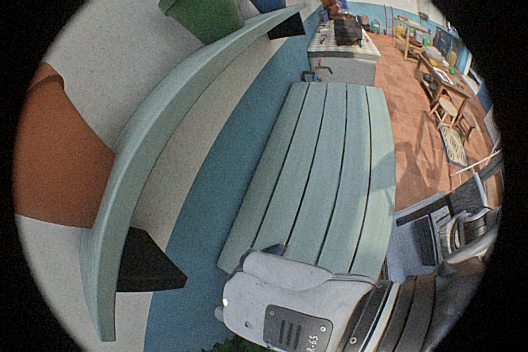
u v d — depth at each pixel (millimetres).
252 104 421
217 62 103
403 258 552
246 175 476
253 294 74
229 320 76
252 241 399
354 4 1546
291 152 473
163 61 170
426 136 849
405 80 1165
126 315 143
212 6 99
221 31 140
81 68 60
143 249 147
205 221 352
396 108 1113
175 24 149
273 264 85
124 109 147
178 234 283
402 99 1108
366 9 1492
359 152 381
